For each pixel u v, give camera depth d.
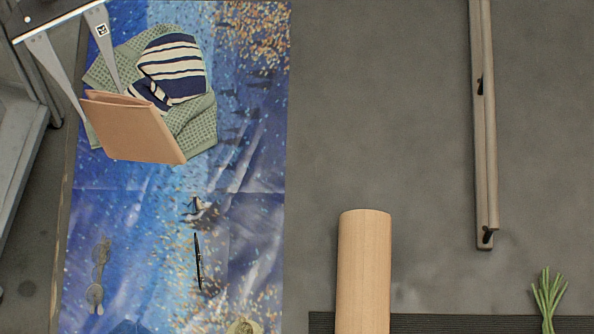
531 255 1.581
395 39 1.705
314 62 1.693
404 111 1.663
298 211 1.610
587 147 1.639
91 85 1.676
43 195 2.565
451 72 1.684
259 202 1.614
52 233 2.532
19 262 2.509
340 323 1.492
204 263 1.584
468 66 1.688
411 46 1.701
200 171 1.633
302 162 1.637
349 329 1.478
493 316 1.548
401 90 1.675
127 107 1.262
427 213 1.606
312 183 1.625
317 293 1.567
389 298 1.514
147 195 1.621
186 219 1.607
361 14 1.721
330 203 1.614
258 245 1.592
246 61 1.694
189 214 1.608
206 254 1.588
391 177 1.626
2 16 2.125
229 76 1.686
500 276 1.571
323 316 1.552
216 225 1.603
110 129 1.312
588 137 1.644
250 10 1.725
